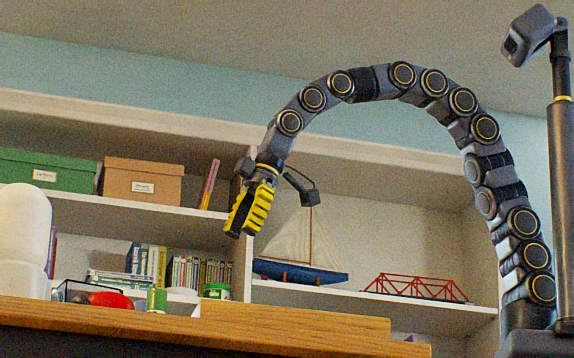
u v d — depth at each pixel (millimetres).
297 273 4226
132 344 1698
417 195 4548
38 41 4515
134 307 1745
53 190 4010
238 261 4180
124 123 4140
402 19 4343
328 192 4547
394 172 4385
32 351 1662
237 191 4212
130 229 4215
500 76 4666
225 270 4229
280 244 4297
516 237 2185
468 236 4578
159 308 1740
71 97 4470
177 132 4177
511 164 2238
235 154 4298
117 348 1691
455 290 4548
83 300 1693
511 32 2225
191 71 4624
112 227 4204
